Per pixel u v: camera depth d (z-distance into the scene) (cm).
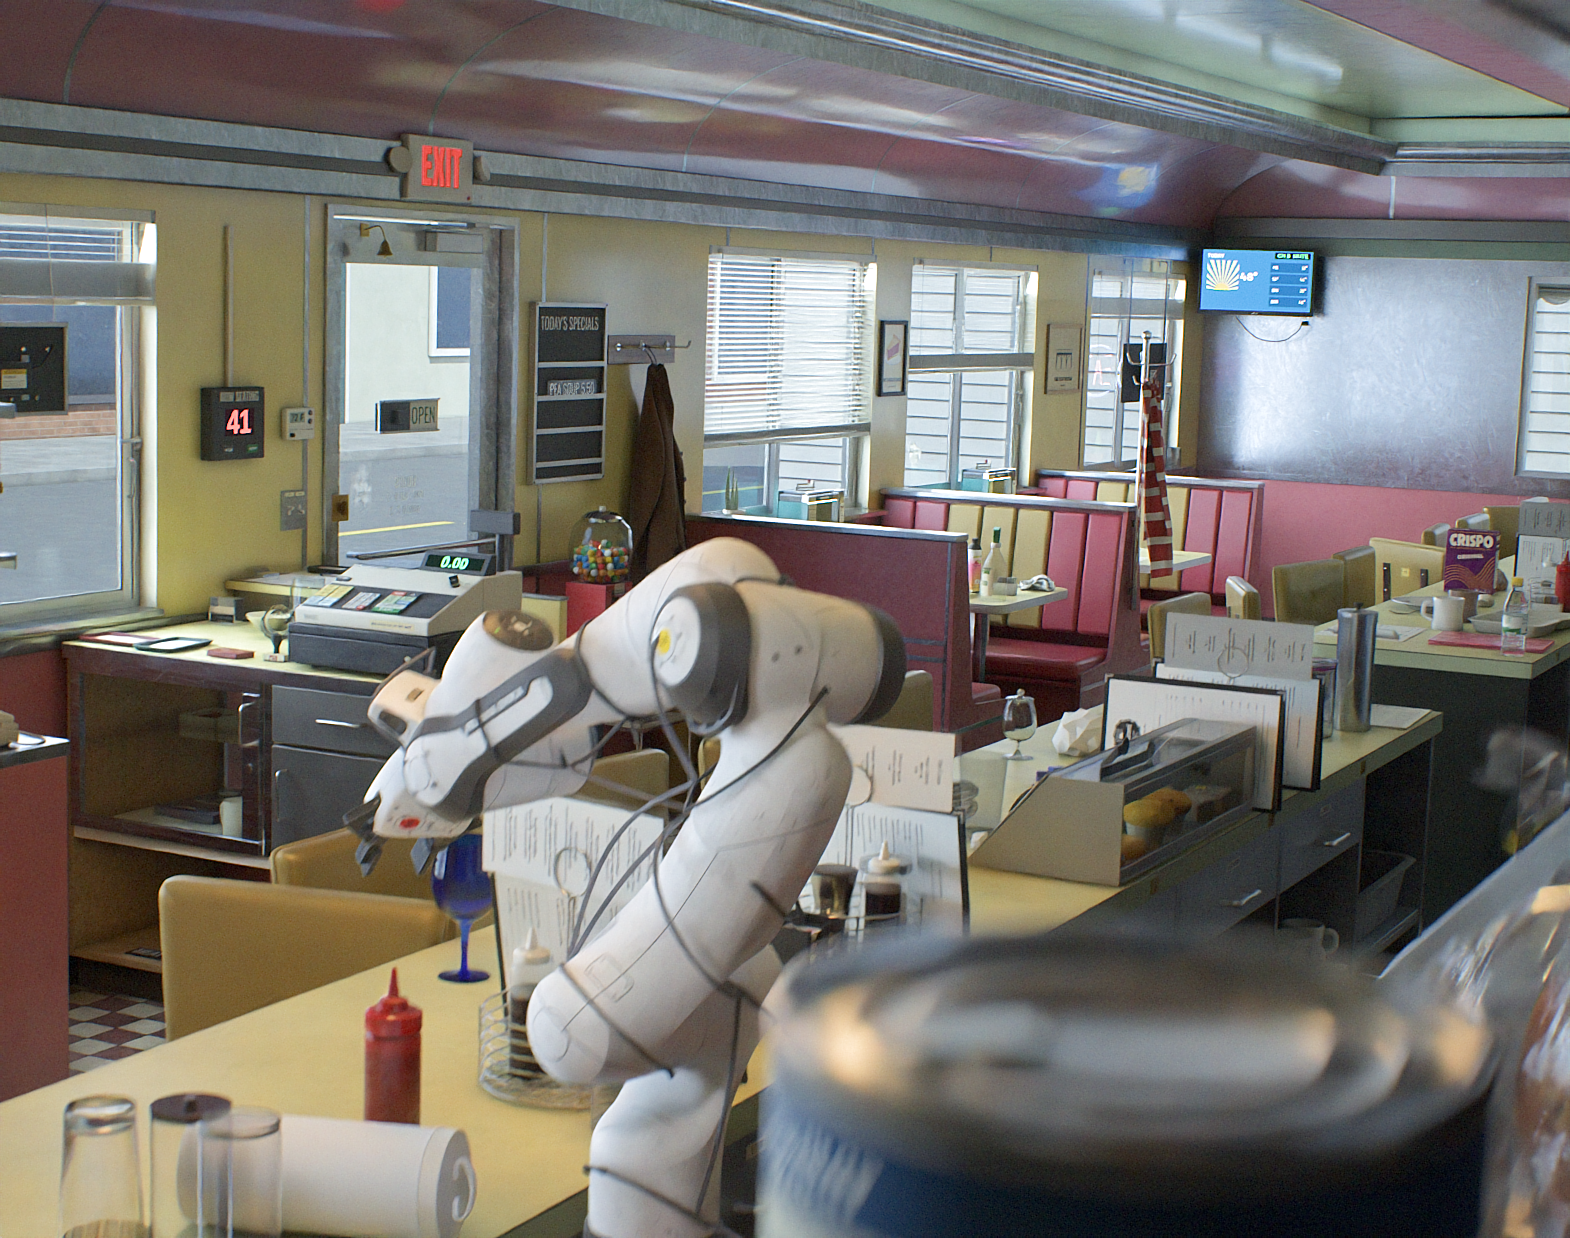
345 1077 292.3
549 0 630.5
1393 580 961.5
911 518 1054.0
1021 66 869.1
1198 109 1035.0
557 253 826.3
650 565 872.1
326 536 730.8
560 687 214.5
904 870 345.2
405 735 240.8
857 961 38.7
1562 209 1311.3
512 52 756.3
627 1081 206.0
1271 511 1403.3
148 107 648.2
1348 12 872.2
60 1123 273.5
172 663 622.0
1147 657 1045.2
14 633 622.4
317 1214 239.2
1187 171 1302.8
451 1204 241.3
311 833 606.8
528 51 760.9
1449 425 1352.4
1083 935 40.4
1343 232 1363.8
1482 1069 33.3
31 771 507.6
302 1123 243.2
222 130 671.9
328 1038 307.1
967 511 1042.0
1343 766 510.6
